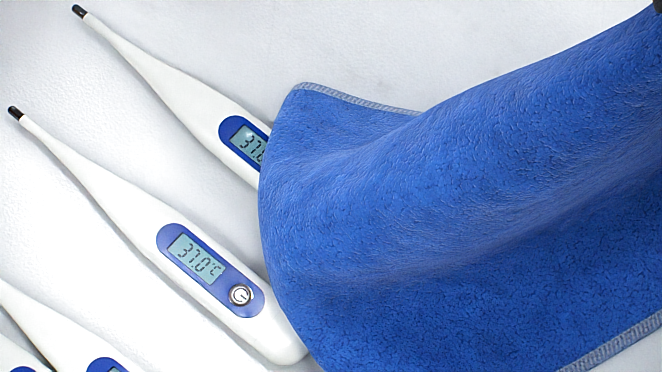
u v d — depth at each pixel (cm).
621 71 33.9
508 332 48.0
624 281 48.8
